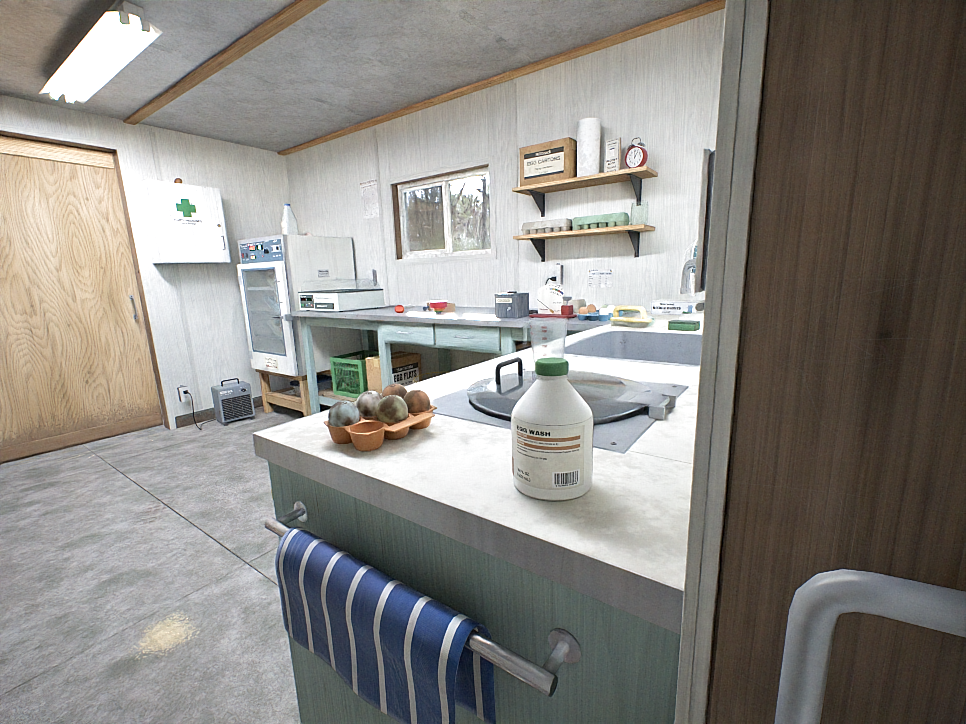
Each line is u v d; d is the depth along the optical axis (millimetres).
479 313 2507
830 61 159
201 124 3145
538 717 424
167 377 3370
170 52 2152
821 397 179
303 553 523
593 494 445
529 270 2714
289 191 4009
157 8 1806
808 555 192
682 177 2129
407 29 2020
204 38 2039
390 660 437
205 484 2477
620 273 2390
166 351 3348
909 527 170
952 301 152
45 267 2839
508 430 634
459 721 499
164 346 3334
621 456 533
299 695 752
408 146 3093
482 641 384
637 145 2221
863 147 158
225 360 3701
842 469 179
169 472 2650
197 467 2709
